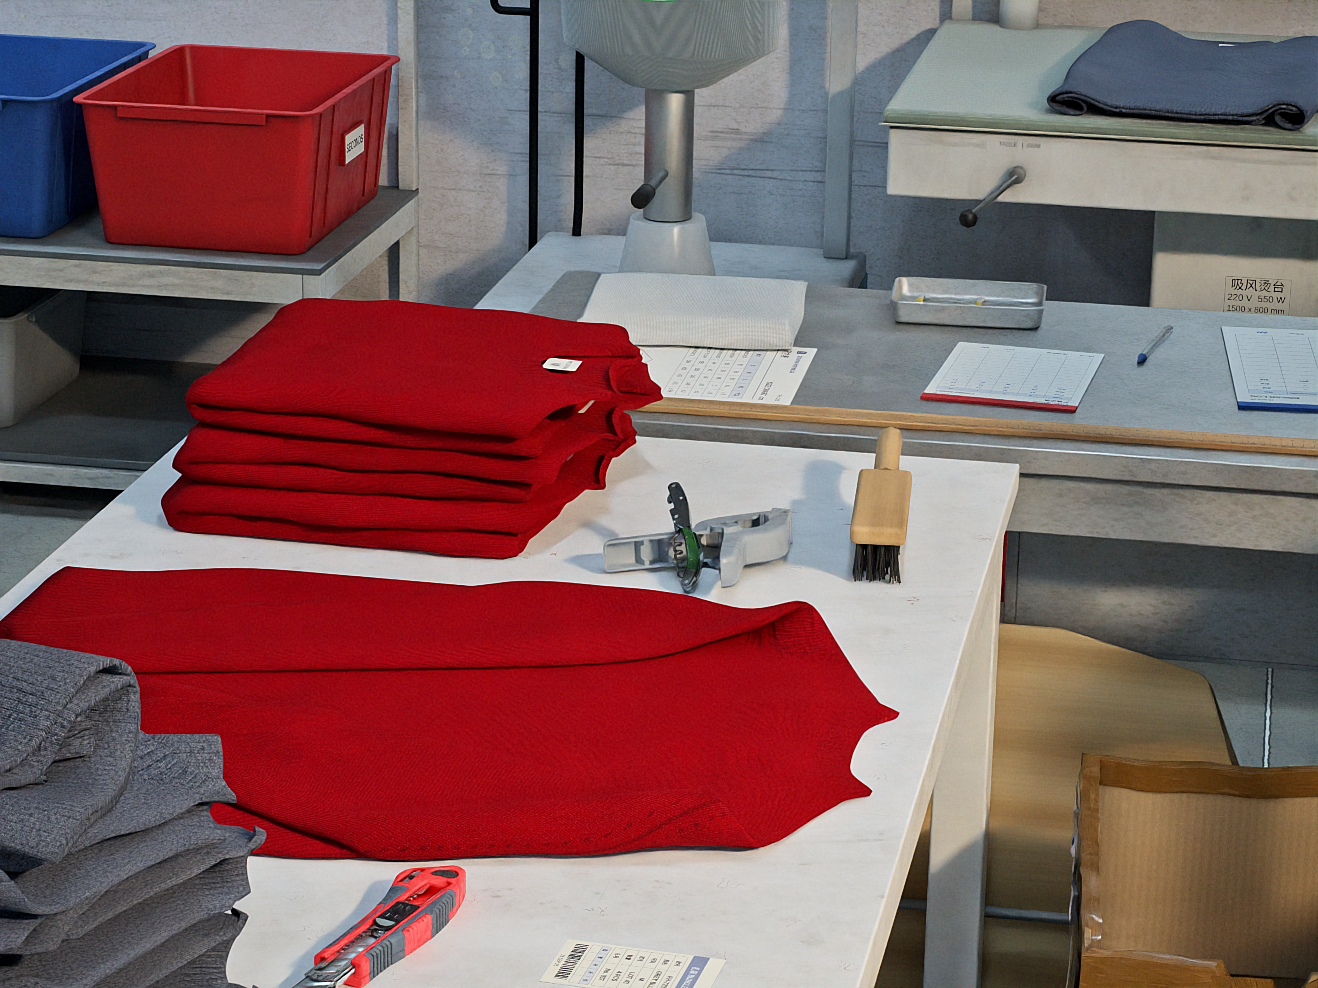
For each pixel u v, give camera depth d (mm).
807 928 2079
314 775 2250
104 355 6100
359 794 2221
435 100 5839
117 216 5414
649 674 2469
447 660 2470
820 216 5770
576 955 2035
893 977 3331
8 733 1836
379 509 2750
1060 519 3090
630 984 1998
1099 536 3088
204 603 2599
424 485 2752
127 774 1864
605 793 2225
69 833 1758
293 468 2766
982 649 3014
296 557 2735
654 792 2189
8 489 5663
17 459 5531
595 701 2415
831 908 2107
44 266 5398
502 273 5909
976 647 3015
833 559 2754
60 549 2744
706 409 3144
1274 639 3190
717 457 3020
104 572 2667
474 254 5909
